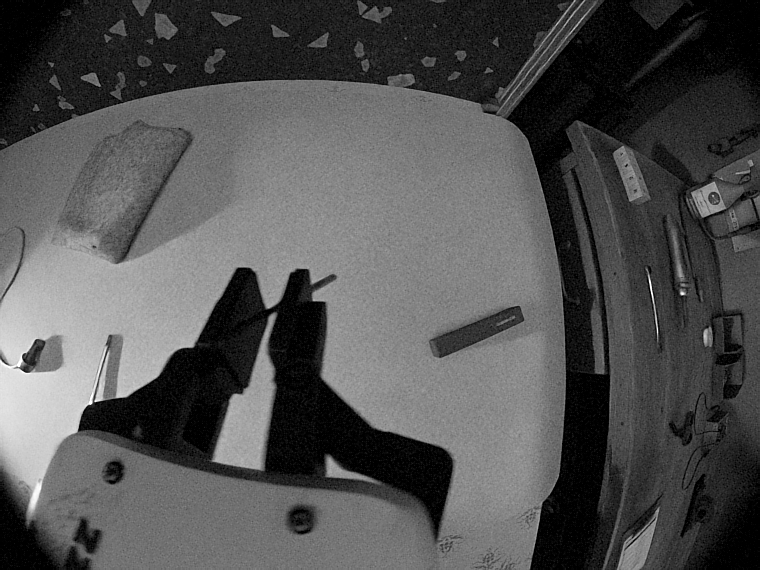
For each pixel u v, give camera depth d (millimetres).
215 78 360
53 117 264
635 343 334
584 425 1095
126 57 242
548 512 933
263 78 388
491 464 343
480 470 339
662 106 605
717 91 355
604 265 428
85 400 241
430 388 349
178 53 282
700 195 436
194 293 312
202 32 260
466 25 299
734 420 376
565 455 1002
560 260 498
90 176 266
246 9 245
